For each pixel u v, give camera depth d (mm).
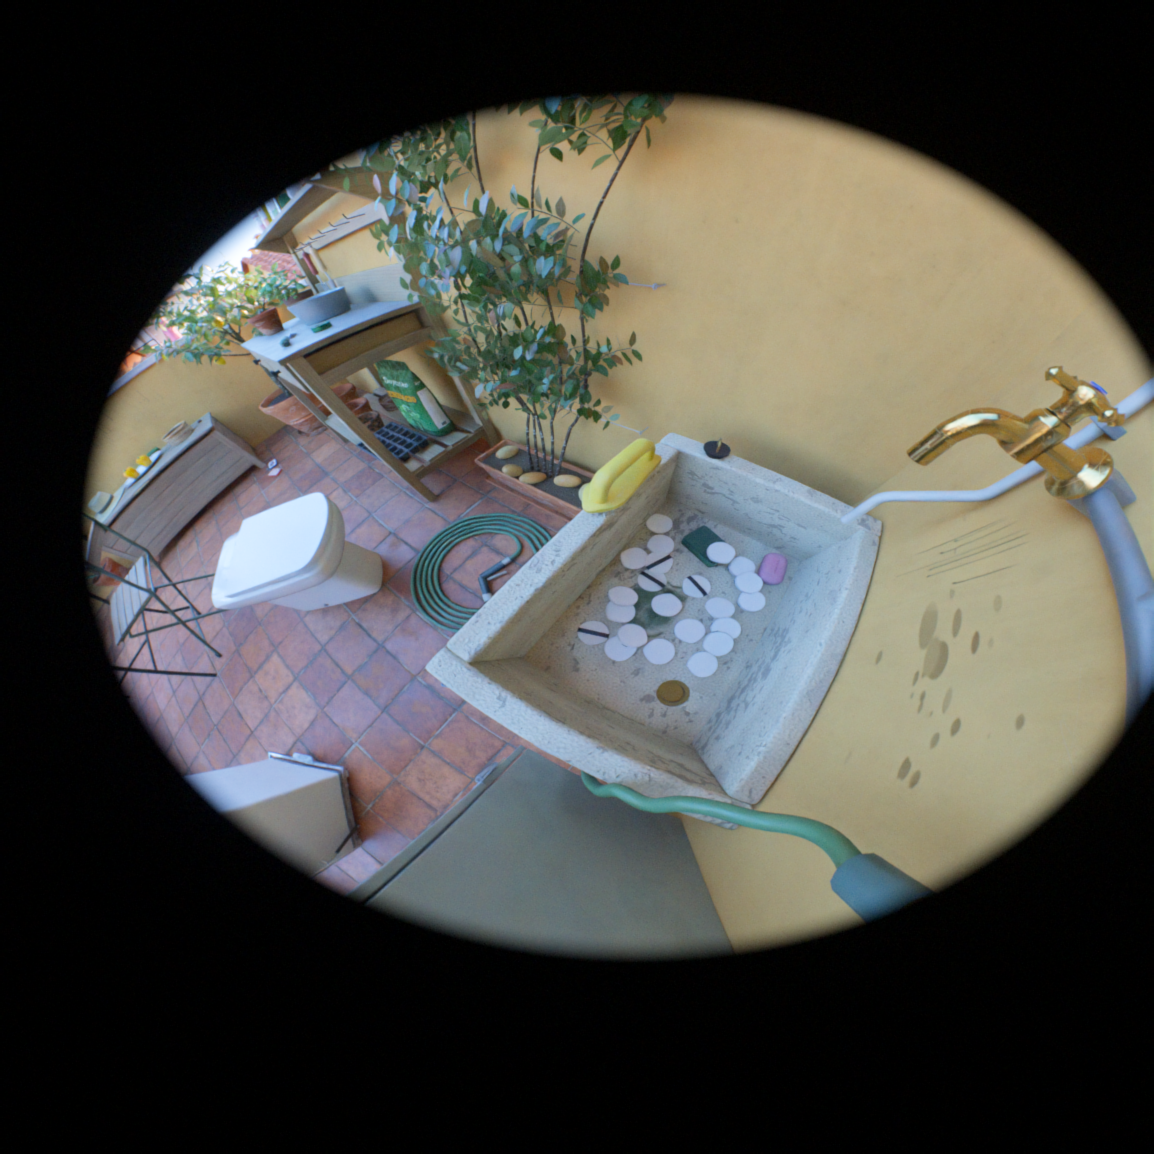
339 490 1202
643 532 643
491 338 642
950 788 95
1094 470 92
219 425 1025
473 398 1030
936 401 340
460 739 691
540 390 622
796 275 293
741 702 391
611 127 147
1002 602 164
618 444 907
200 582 832
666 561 587
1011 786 65
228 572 519
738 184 198
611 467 366
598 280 365
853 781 163
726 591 575
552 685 413
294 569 553
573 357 595
